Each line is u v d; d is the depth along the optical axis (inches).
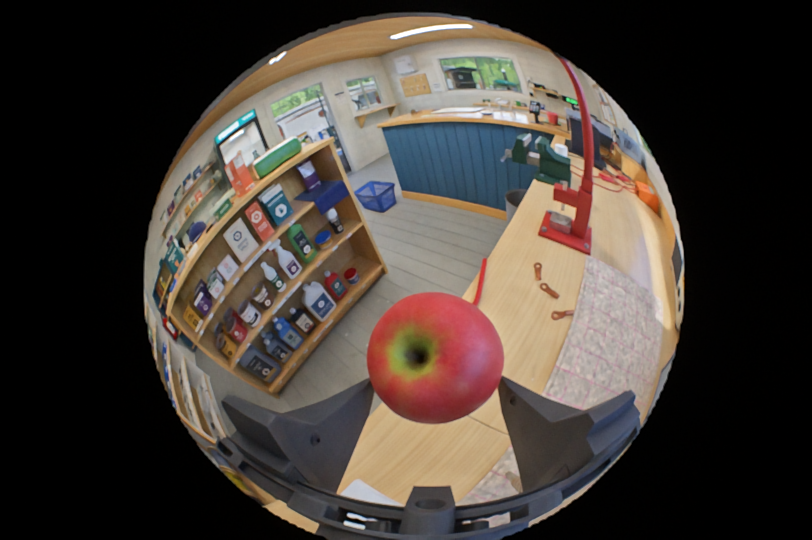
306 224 54.63
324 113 191.52
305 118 191.45
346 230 54.00
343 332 58.85
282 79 57.90
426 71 96.72
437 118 55.74
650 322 7.89
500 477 6.72
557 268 13.98
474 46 58.62
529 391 3.29
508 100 84.65
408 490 7.36
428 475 7.91
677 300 4.93
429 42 67.98
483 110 59.05
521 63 54.85
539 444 2.20
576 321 10.99
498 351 3.61
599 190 19.03
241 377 37.21
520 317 12.59
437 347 3.50
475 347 3.37
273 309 42.63
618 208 16.26
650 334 7.37
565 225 14.85
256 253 35.78
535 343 11.27
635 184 17.21
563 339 10.80
